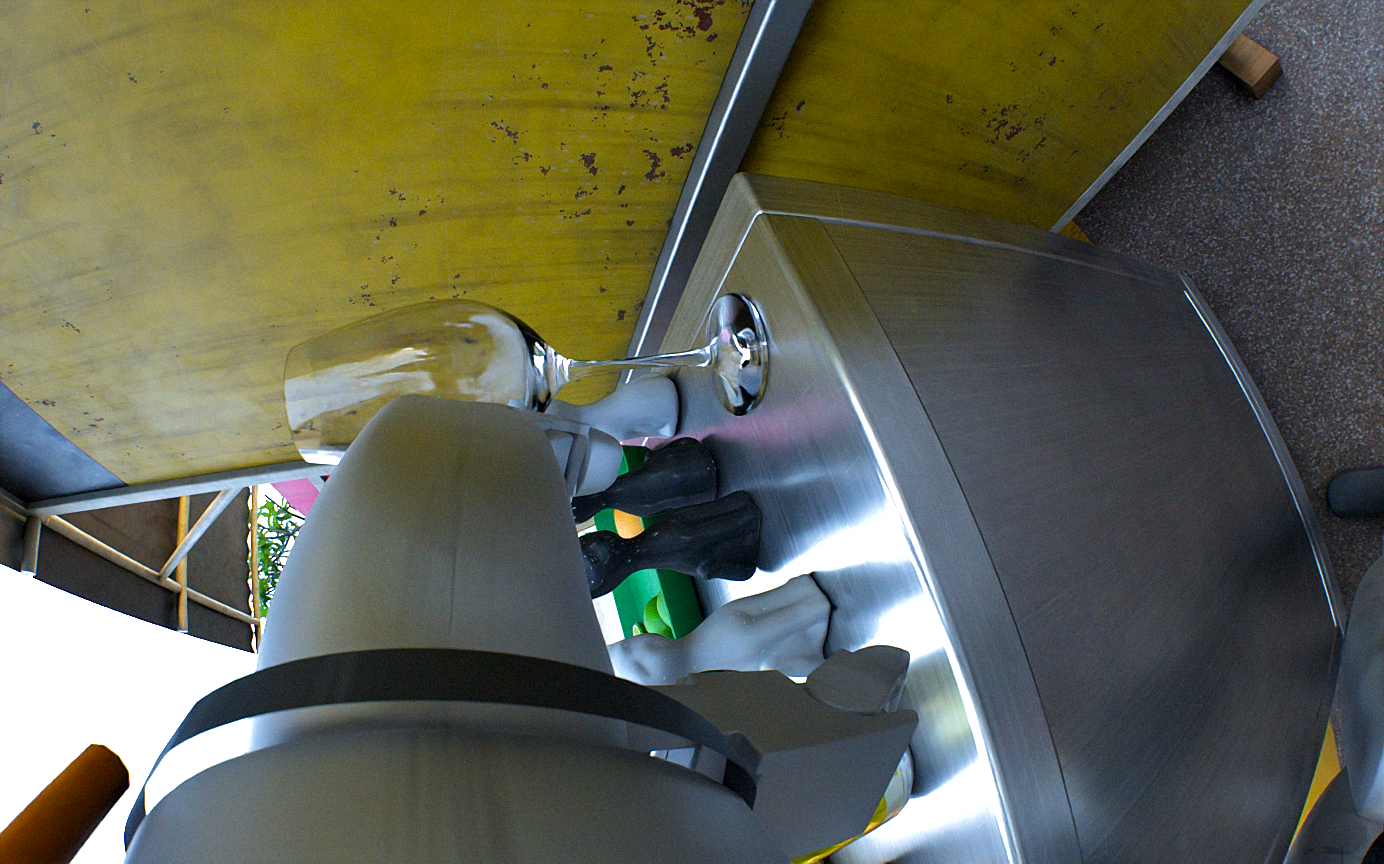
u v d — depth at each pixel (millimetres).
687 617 385
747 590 320
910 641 189
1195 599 232
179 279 298
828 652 244
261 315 373
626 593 560
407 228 363
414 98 270
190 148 220
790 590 244
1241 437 383
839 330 226
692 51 301
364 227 345
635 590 561
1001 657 172
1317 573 353
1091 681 181
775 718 69
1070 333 310
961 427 224
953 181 480
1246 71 379
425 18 225
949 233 309
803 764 63
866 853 220
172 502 933
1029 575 197
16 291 202
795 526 261
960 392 236
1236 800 171
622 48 287
